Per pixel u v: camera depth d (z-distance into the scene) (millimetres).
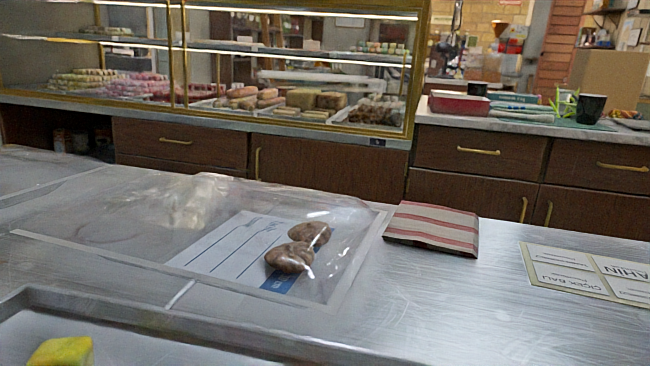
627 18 4596
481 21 11886
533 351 299
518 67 7014
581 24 6725
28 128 2089
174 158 1760
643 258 458
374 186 1578
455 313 337
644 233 1395
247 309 324
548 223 1461
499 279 393
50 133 2214
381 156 1538
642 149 1326
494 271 408
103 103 1769
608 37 4803
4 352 261
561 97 1694
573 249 468
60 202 501
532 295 370
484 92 1761
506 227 517
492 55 3659
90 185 563
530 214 1467
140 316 288
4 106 1957
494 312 342
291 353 270
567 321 337
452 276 393
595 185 1389
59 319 293
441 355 289
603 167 1368
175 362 262
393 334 306
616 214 1399
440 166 1496
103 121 2564
